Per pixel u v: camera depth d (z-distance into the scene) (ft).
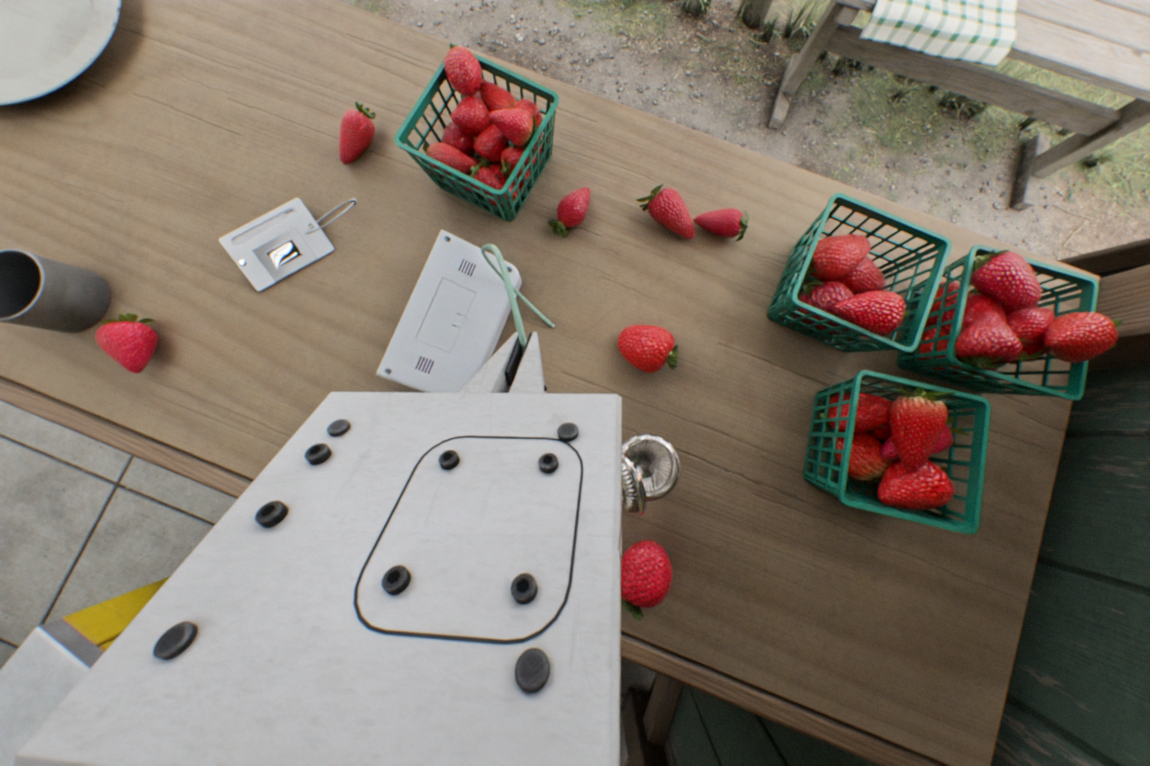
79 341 1.138
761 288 1.188
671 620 1.062
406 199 1.209
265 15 1.286
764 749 2.102
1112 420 1.236
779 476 1.116
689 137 1.250
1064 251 4.380
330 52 1.272
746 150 1.247
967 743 1.033
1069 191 4.477
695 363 1.155
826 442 1.130
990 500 1.115
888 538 1.098
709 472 1.115
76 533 3.839
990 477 1.124
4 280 1.064
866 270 1.071
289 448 0.354
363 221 1.198
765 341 1.166
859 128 4.542
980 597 1.081
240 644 0.232
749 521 1.099
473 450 0.339
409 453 0.341
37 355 1.132
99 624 1.055
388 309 1.163
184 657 0.229
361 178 1.216
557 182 1.223
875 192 4.442
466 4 4.686
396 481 0.318
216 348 1.141
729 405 1.140
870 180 4.460
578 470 0.315
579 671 0.212
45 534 3.834
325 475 0.328
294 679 0.217
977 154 4.520
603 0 4.704
